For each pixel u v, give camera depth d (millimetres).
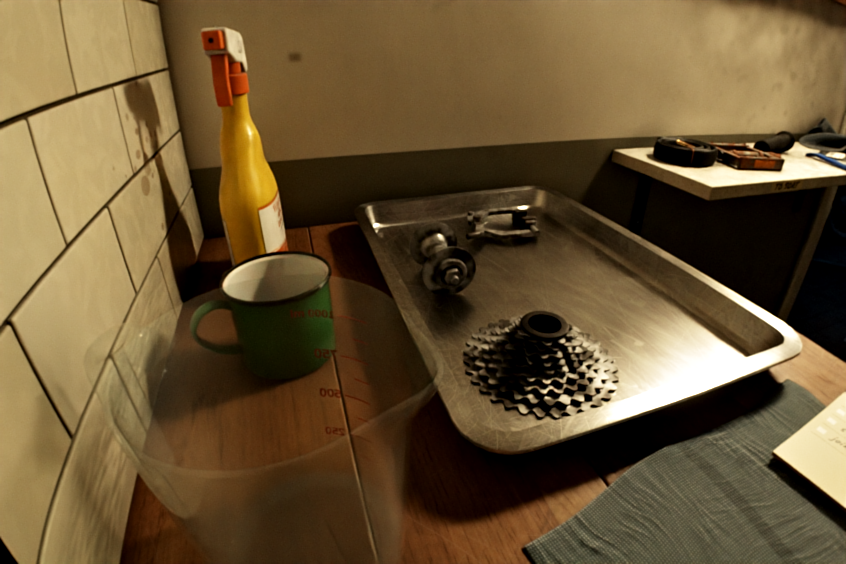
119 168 322
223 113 428
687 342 402
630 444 304
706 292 440
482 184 722
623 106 743
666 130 795
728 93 805
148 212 380
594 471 285
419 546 240
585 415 285
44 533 156
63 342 210
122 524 230
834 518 236
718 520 247
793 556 219
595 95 716
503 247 584
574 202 653
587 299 470
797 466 267
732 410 329
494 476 283
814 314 2024
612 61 698
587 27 659
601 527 248
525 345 349
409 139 650
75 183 247
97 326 253
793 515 244
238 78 413
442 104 642
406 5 567
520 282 501
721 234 977
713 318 430
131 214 337
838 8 805
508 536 246
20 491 147
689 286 459
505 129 692
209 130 557
